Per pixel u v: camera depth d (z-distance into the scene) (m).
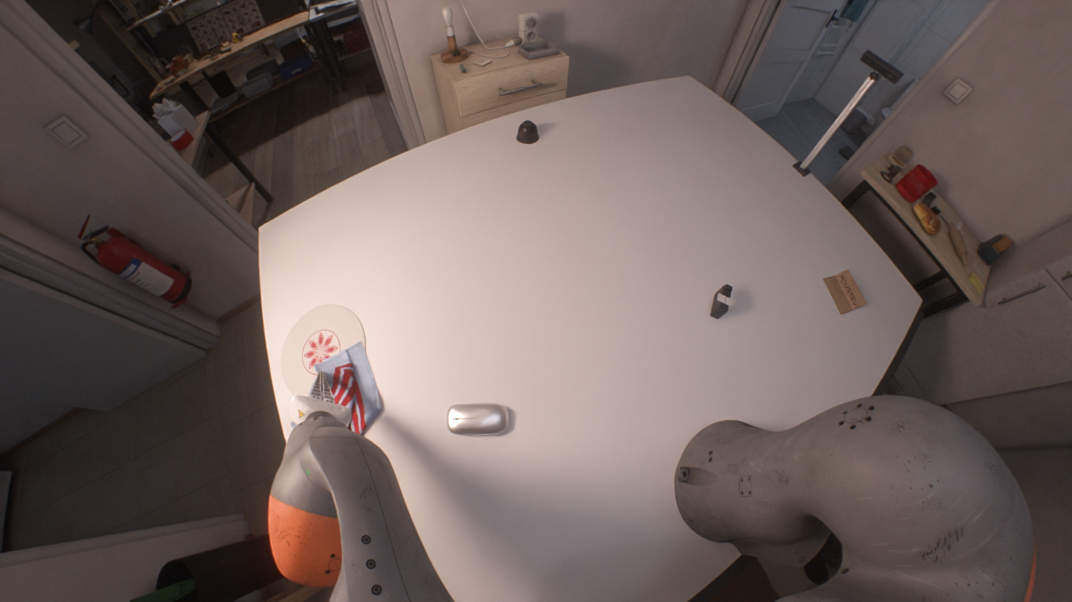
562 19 1.106
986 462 0.123
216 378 1.236
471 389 0.583
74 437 0.966
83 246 0.599
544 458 0.531
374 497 0.239
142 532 0.546
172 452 1.036
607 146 0.893
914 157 1.003
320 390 0.458
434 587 0.206
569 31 1.171
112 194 0.632
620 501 0.496
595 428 0.556
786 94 2.148
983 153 0.730
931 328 0.960
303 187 1.830
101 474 0.913
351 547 0.192
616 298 0.672
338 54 2.417
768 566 0.946
